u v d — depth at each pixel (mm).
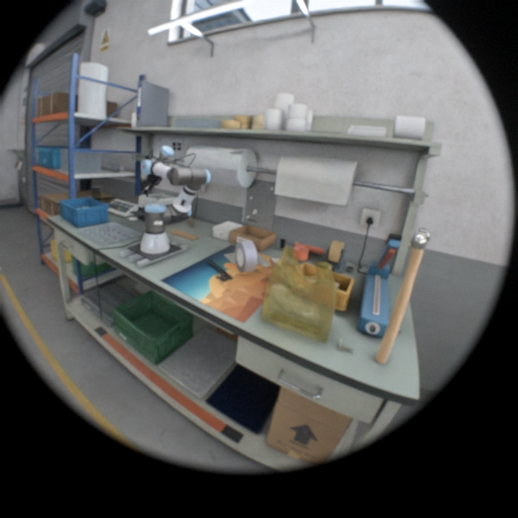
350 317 754
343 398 558
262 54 1355
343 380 527
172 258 1061
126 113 2083
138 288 1794
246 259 932
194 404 981
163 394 1018
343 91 1164
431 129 945
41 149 1941
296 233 1400
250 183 1411
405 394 457
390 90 1054
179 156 1803
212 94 1574
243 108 1470
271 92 1362
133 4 1889
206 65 1568
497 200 875
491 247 906
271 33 1308
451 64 894
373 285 865
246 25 1352
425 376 1102
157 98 1632
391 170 1104
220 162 1313
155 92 1607
